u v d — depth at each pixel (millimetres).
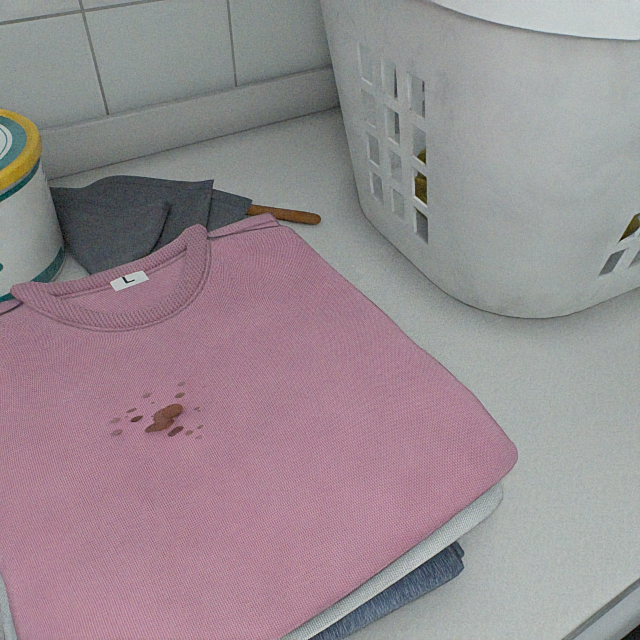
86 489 296
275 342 377
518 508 363
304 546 279
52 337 380
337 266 538
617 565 338
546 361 453
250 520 288
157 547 274
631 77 314
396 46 407
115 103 652
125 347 376
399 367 354
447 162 414
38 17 570
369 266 538
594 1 271
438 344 466
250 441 323
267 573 268
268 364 364
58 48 593
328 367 360
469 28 335
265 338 380
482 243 437
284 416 335
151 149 686
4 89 589
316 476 306
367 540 280
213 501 295
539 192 382
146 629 245
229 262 440
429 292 512
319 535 283
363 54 580
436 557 311
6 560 267
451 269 481
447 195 433
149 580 261
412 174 468
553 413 417
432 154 427
